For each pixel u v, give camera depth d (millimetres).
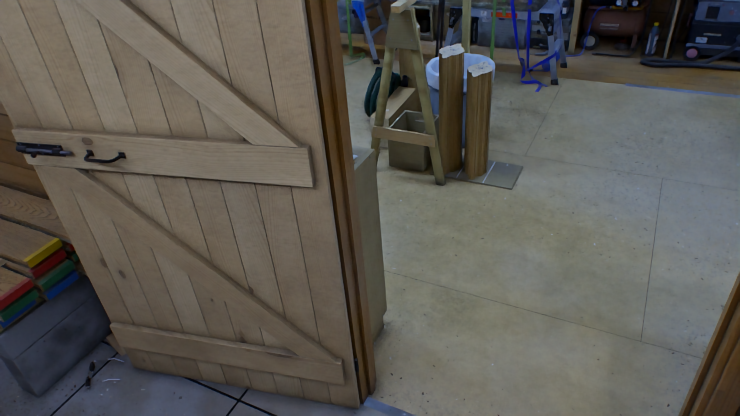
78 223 1699
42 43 1333
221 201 1490
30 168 2084
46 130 1484
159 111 1364
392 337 2170
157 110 1364
